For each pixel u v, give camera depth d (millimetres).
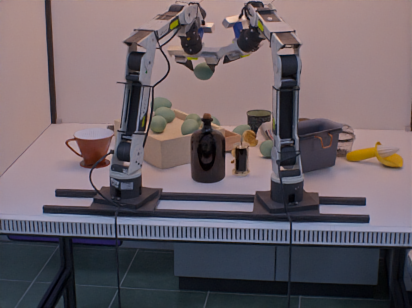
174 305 3674
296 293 3749
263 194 2502
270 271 3668
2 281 3890
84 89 3348
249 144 2774
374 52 3189
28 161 2939
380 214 2454
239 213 2420
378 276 3914
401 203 2534
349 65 3214
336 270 3627
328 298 3718
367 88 3233
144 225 2413
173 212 2438
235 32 2672
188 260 3703
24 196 2616
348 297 3723
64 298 3571
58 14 3269
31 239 3860
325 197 2537
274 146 2454
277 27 2426
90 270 4007
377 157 2844
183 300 3718
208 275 3712
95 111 3370
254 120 3126
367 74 3217
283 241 2385
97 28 3270
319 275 3644
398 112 3248
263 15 2520
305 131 2874
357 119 3273
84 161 2886
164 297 3746
